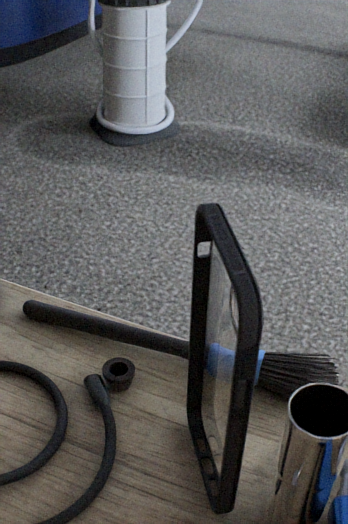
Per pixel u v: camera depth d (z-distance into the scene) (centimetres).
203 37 378.2
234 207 230.2
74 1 270.5
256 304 26.9
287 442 30.3
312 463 29.8
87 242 212.0
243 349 27.7
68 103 297.9
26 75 327.0
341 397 31.2
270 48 366.7
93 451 40.2
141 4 235.5
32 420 41.9
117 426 41.8
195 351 38.8
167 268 202.3
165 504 37.2
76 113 289.1
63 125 279.3
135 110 262.1
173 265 203.5
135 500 37.3
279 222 223.6
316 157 261.6
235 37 380.4
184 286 195.7
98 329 47.4
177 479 38.7
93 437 41.0
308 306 189.6
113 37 245.4
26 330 48.7
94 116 283.4
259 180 245.4
